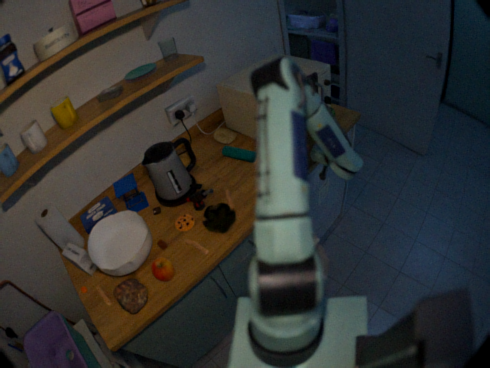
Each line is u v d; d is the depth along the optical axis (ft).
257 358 1.662
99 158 3.447
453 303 0.746
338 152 2.284
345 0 6.045
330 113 2.133
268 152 1.570
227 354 4.467
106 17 2.375
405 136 7.373
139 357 4.521
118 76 3.144
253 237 3.449
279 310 1.359
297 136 1.574
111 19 2.435
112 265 2.916
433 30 4.560
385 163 7.280
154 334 2.793
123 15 2.646
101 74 2.952
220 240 3.018
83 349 2.973
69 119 2.473
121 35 2.884
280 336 1.420
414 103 6.443
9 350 2.763
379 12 5.507
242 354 1.703
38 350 2.829
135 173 3.953
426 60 5.304
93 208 3.490
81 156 3.219
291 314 1.444
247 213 3.227
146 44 3.209
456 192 5.919
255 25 4.400
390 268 5.067
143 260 2.808
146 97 3.606
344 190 5.702
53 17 2.082
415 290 4.507
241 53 4.493
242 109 3.871
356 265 5.348
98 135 3.298
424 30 4.784
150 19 2.768
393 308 4.398
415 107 6.489
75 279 2.855
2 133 2.147
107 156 3.533
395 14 5.165
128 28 2.901
